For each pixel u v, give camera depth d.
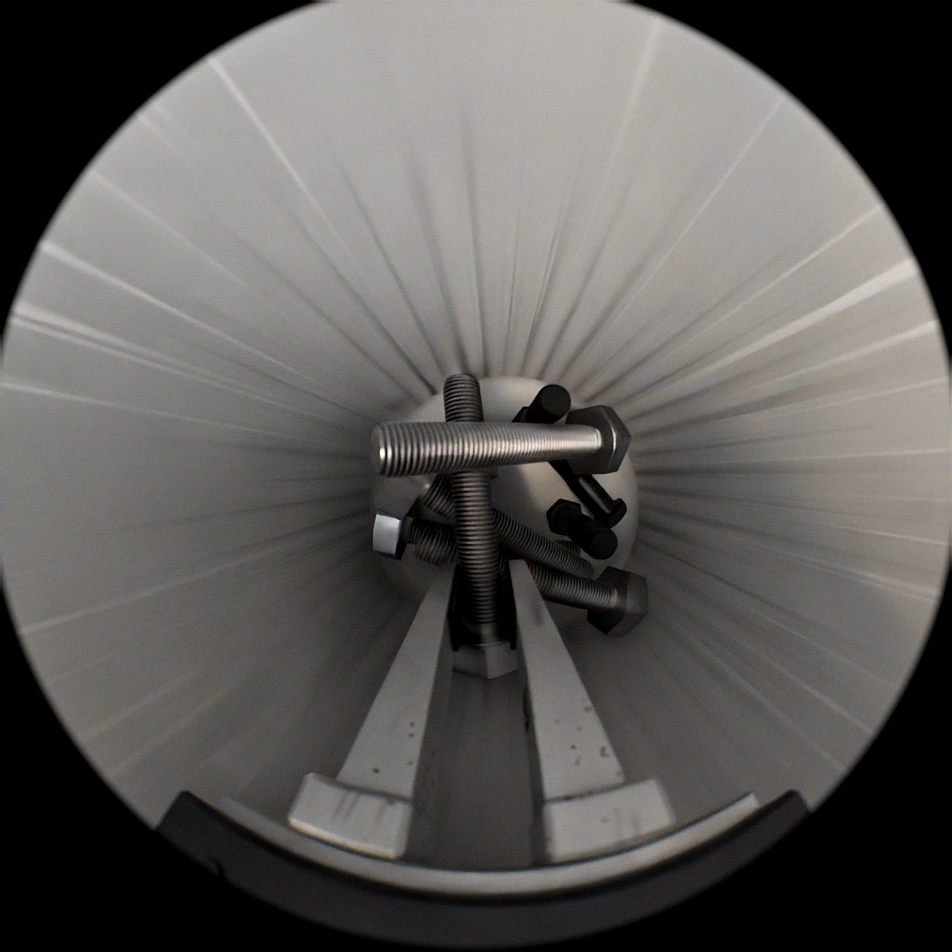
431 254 0.064
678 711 0.063
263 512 0.085
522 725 0.096
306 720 0.062
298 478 0.103
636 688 0.089
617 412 0.147
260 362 0.061
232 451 0.066
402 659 0.060
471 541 0.106
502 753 0.080
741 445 0.073
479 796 0.057
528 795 0.057
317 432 0.105
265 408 0.072
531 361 0.144
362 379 0.108
